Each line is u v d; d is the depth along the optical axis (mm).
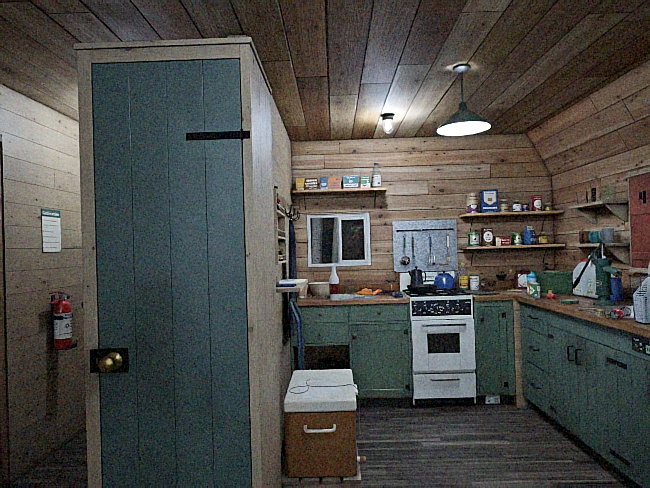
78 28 2094
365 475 2684
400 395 3748
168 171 1649
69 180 3405
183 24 2084
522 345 3690
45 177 3121
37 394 2969
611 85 3043
